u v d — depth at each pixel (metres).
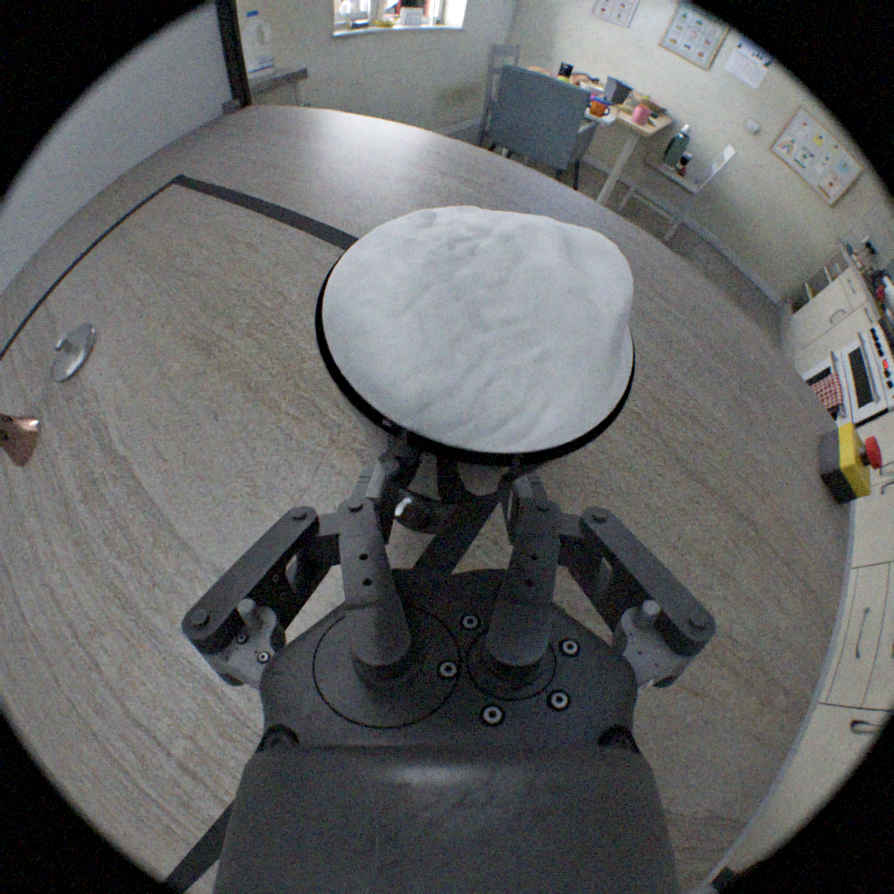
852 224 0.924
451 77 1.488
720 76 0.849
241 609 0.071
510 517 0.129
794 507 0.239
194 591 0.167
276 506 0.190
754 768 0.151
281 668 0.060
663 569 0.083
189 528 0.178
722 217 1.763
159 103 0.257
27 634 0.119
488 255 0.054
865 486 0.206
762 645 0.192
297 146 0.326
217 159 0.313
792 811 0.272
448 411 0.055
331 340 0.059
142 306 0.223
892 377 0.635
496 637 0.061
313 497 0.195
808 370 1.317
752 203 1.486
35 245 0.232
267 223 0.266
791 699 0.175
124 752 0.114
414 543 0.194
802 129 0.733
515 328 0.053
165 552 0.170
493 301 0.053
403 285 0.058
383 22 0.839
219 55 0.259
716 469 0.237
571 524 0.111
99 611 0.147
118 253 0.243
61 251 0.242
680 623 0.066
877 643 0.383
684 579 0.205
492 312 0.053
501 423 0.055
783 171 1.101
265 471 0.196
